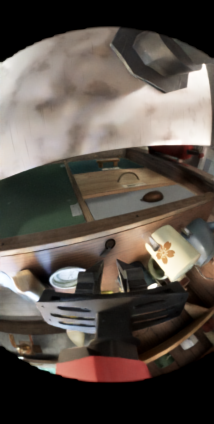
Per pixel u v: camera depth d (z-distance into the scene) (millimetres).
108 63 130
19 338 293
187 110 231
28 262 220
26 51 59
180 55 82
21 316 352
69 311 90
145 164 927
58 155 194
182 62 92
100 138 207
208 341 262
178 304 93
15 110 125
